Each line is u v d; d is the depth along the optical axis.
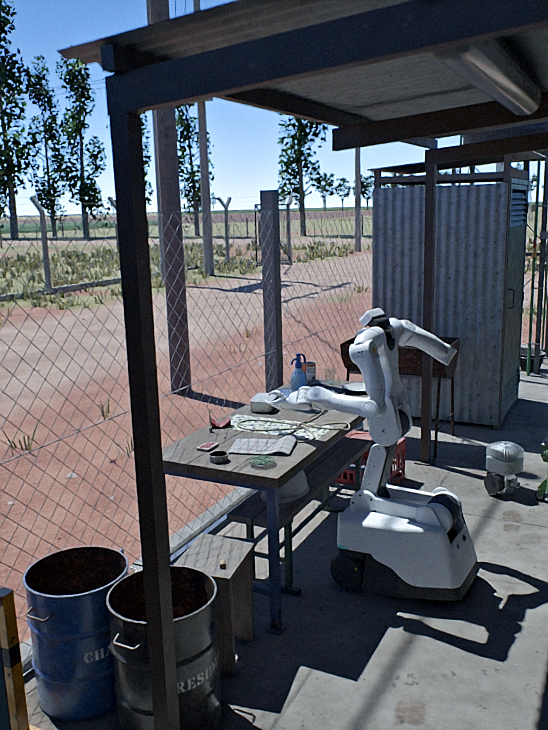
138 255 1.967
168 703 2.274
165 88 1.817
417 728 2.556
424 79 2.683
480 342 5.797
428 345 3.554
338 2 1.699
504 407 6.123
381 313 3.405
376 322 3.329
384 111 3.368
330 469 3.894
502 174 5.479
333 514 4.358
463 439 5.679
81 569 2.911
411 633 3.124
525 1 1.409
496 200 5.518
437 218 5.749
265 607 3.360
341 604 3.368
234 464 3.129
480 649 2.999
